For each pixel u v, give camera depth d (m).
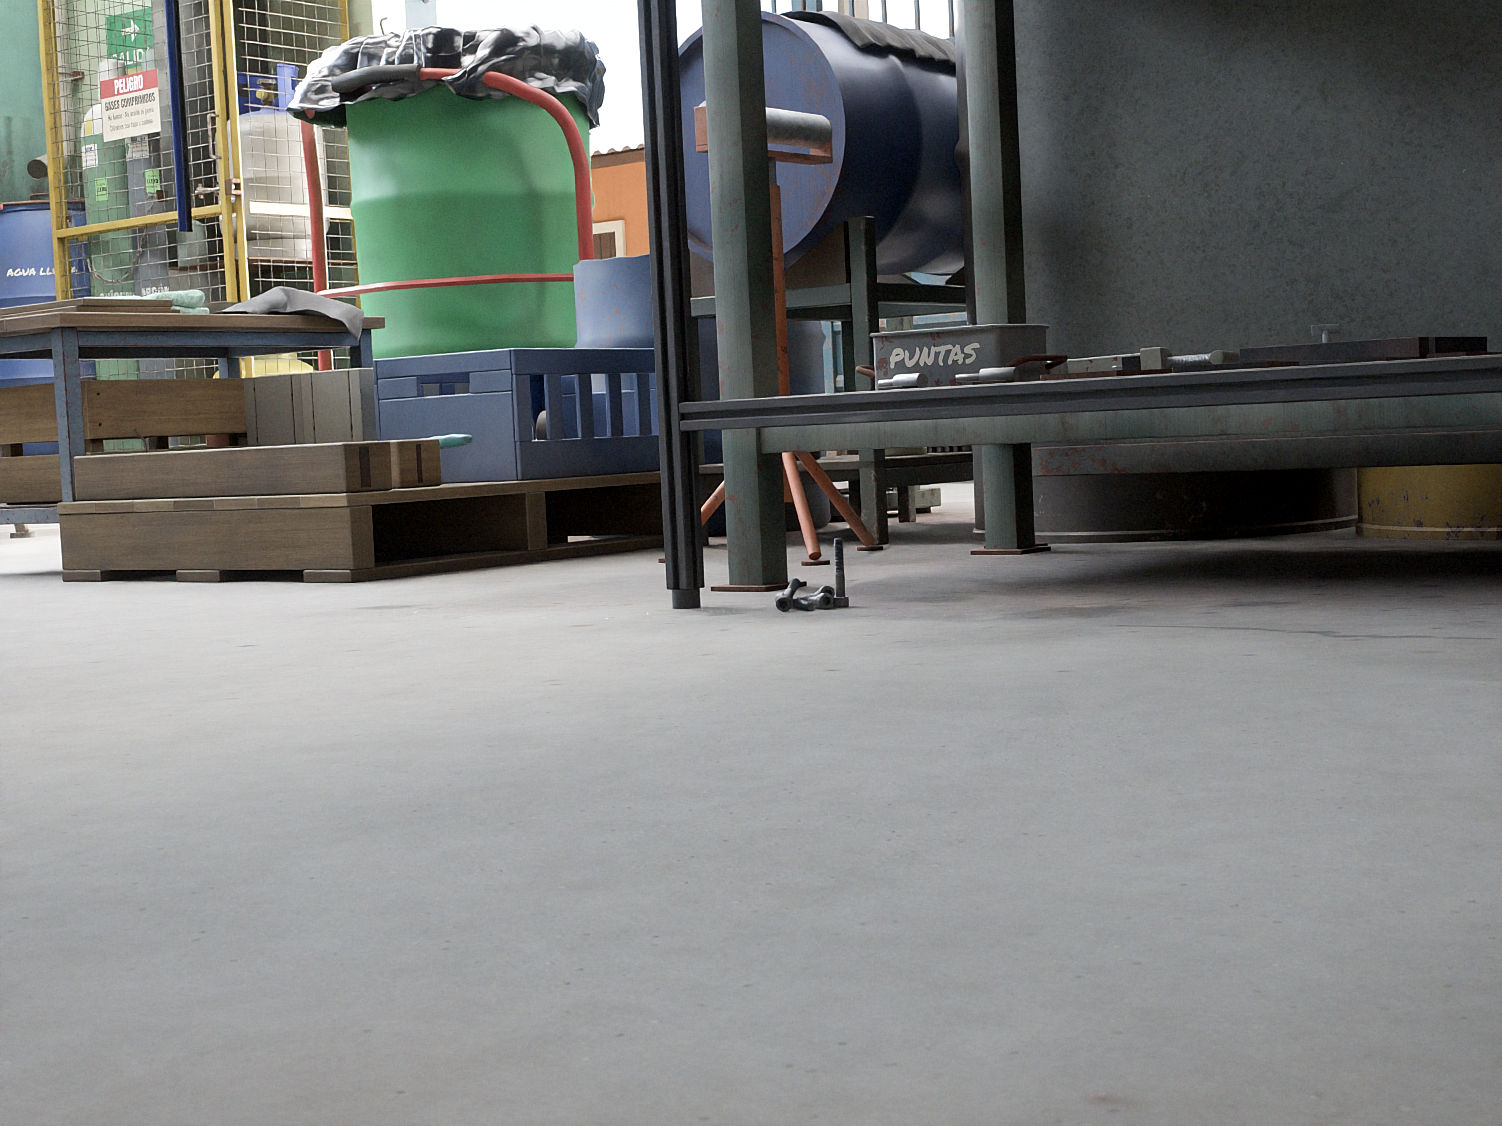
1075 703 1.398
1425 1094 0.579
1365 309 2.739
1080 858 0.910
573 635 2.050
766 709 1.442
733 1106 0.598
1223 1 2.819
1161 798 1.041
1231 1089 0.591
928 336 2.545
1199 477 3.065
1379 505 2.928
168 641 2.199
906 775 1.145
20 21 8.134
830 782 1.135
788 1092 0.608
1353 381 1.836
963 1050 0.641
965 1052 0.639
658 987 0.731
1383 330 2.727
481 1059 0.655
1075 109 2.961
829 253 3.333
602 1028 0.684
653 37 2.257
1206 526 3.070
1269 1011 0.666
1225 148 2.834
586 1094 0.615
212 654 2.032
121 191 7.232
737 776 1.169
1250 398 1.887
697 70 3.415
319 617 2.420
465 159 4.318
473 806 1.113
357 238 4.493
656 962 0.766
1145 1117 0.572
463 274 4.338
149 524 3.260
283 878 0.948
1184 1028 0.652
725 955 0.771
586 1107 0.603
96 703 1.668
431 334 4.359
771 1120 0.584
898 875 0.893
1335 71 2.736
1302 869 0.867
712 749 1.273
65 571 3.386
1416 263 2.694
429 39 4.256
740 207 2.476
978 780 1.119
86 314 3.463
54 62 7.431
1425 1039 0.628
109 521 3.316
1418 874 0.847
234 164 6.912
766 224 2.504
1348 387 1.832
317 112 4.490
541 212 4.384
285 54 7.527
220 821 1.103
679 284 2.286
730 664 1.730
